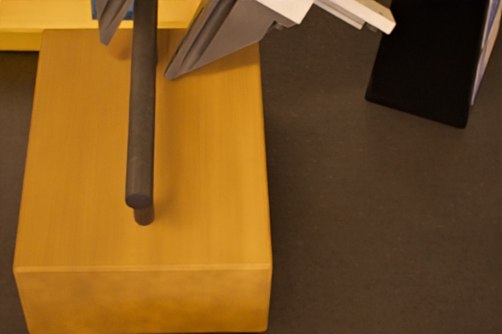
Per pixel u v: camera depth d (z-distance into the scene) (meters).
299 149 0.589
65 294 0.482
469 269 0.541
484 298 0.530
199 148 0.512
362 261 0.542
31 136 0.515
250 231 0.482
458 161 0.586
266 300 0.492
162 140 0.515
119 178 0.500
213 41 0.524
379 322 0.520
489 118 0.607
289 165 0.581
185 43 0.525
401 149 0.591
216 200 0.493
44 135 0.515
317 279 0.535
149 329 0.508
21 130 0.593
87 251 0.473
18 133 0.592
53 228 0.480
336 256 0.544
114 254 0.472
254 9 0.512
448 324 0.520
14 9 0.649
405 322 0.520
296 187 0.572
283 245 0.548
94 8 0.614
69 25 0.604
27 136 0.590
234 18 0.516
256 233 0.481
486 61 0.606
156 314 0.498
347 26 0.652
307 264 0.540
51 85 0.536
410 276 0.537
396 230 0.555
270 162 0.582
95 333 0.509
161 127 0.520
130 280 0.475
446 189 0.573
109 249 0.474
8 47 0.624
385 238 0.552
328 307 0.525
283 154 0.586
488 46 0.592
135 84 0.479
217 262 0.471
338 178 0.576
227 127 0.521
